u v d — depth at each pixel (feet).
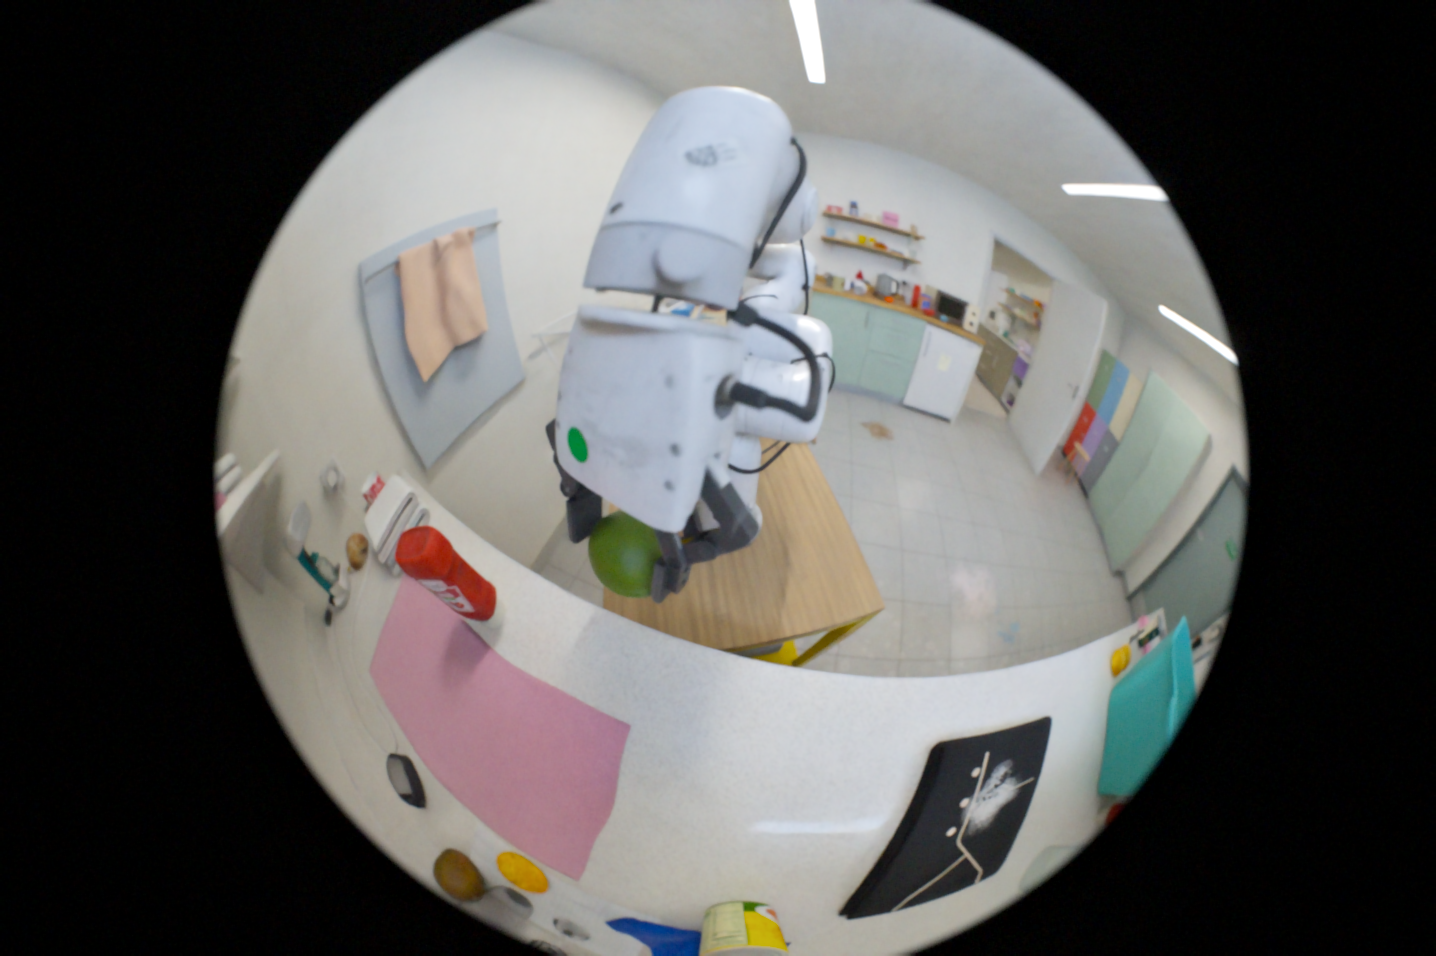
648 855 0.241
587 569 4.170
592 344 0.390
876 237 5.907
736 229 0.294
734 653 2.714
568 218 2.509
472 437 2.494
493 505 2.990
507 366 2.670
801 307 8.351
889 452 6.313
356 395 0.769
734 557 1.651
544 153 1.290
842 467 5.912
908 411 7.704
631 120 1.875
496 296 2.090
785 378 1.023
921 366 6.688
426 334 1.319
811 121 2.931
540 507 3.941
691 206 0.249
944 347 6.042
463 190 0.772
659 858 0.236
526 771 0.412
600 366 0.396
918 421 7.362
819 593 1.489
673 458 0.411
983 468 6.057
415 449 1.644
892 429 6.979
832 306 6.465
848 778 0.517
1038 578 3.580
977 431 7.323
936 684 0.728
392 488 0.948
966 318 5.474
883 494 5.399
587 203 2.630
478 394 2.362
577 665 0.815
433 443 1.873
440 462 2.071
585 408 0.440
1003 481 5.720
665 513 0.458
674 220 0.256
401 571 0.858
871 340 6.744
